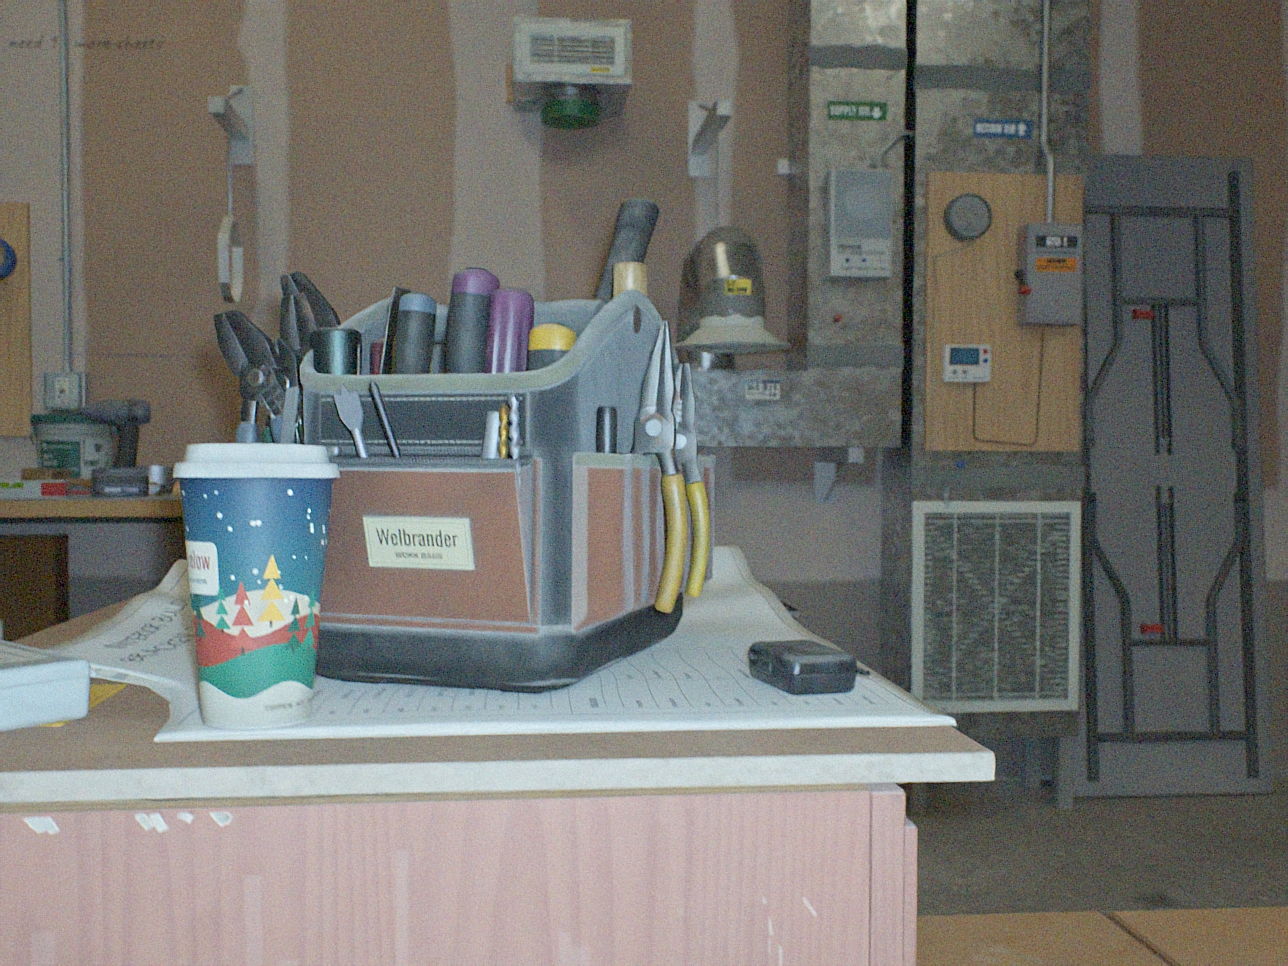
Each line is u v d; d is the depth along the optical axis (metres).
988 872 2.893
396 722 0.745
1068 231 3.241
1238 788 3.543
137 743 0.708
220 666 0.727
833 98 3.281
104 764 0.662
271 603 0.726
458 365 0.835
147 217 3.385
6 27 3.333
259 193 3.412
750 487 3.579
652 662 0.963
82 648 0.957
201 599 0.729
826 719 0.758
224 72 3.394
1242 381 3.590
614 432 0.810
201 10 3.383
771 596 1.277
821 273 3.292
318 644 0.842
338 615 0.836
